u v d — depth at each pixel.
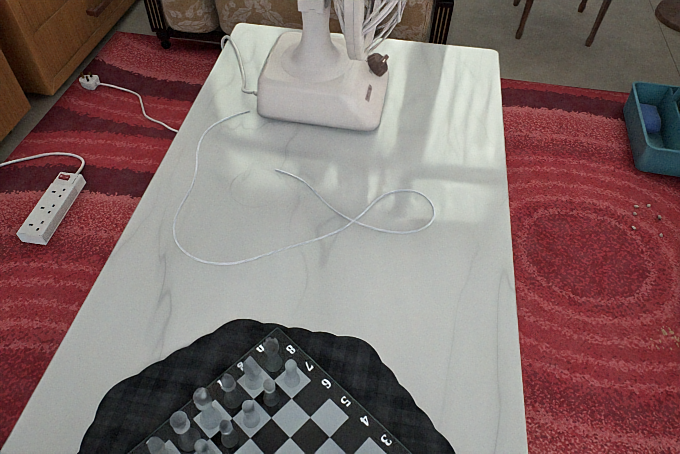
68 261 1.265
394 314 0.679
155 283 0.701
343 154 0.873
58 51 1.632
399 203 0.805
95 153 1.509
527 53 1.909
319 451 0.558
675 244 1.345
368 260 0.734
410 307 0.687
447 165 0.862
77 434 0.575
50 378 0.614
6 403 1.044
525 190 1.456
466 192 0.824
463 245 0.755
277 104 0.894
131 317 0.668
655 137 1.607
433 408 0.602
